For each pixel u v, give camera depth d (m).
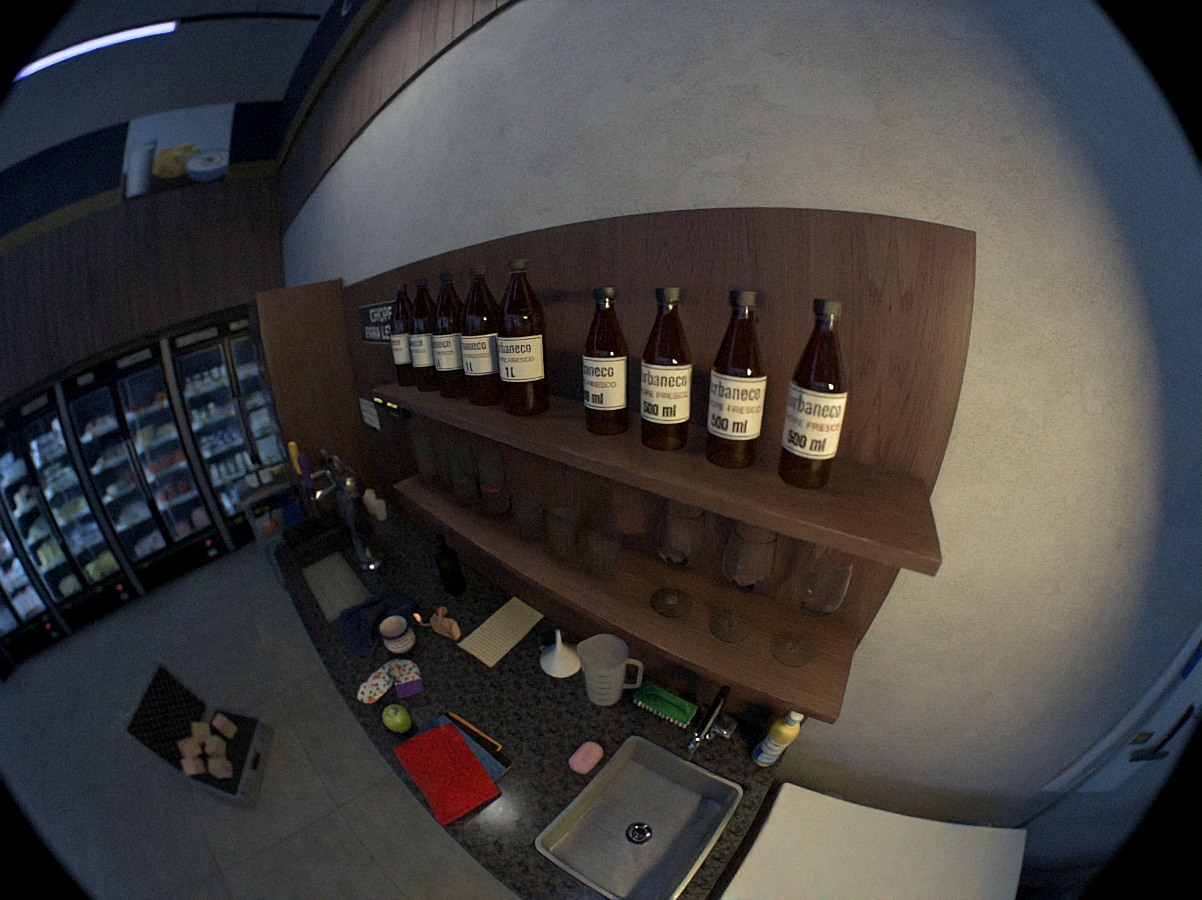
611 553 0.774
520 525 0.876
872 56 0.237
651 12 0.378
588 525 0.856
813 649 0.493
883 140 0.297
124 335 1.332
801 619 0.557
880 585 0.470
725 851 0.440
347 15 0.814
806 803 0.529
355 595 1.180
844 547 0.322
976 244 0.271
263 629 1.854
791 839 0.453
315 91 1.164
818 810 0.500
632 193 0.560
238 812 0.687
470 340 0.683
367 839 0.843
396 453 1.479
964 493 0.374
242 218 1.888
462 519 0.900
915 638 0.462
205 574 2.208
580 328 0.690
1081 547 0.223
